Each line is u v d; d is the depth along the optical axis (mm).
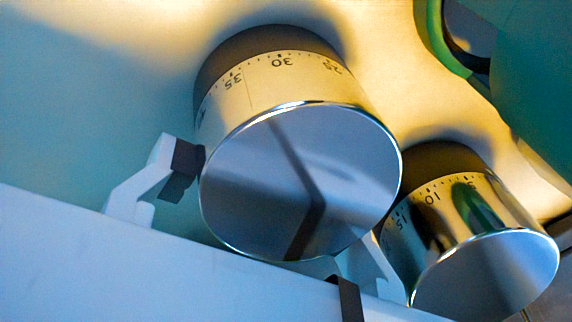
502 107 153
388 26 204
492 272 206
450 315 220
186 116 212
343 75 166
